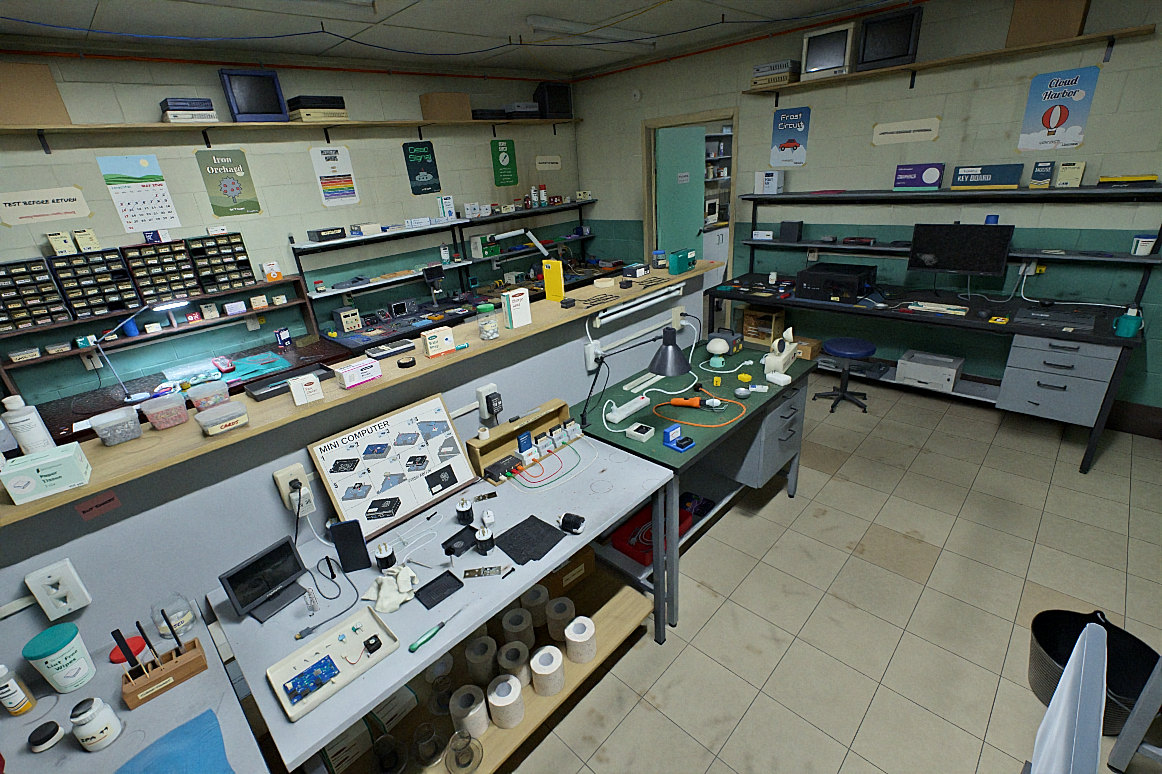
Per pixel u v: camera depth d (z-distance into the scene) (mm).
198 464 1314
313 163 3708
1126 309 2784
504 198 4931
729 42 4016
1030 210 3131
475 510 1638
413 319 4016
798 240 4029
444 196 4341
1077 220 3004
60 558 1164
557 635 1885
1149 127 2704
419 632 1218
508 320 1858
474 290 4561
